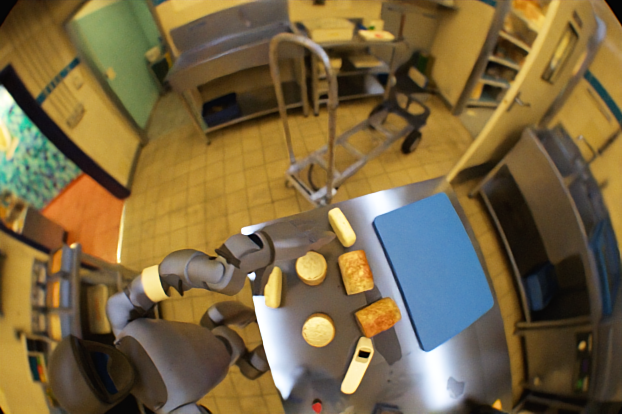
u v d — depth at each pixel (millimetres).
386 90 1846
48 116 545
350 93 1874
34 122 439
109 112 1396
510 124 886
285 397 385
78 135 970
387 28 1573
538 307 846
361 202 588
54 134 684
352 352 429
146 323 297
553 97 612
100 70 1087
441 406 330
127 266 1447
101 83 1094
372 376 398
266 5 1186
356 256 458
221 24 1229
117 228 1621
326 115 2016
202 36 1265
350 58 1718
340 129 1920
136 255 1490
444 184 601
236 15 1196
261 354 613
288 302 488
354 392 383
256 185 1701
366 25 1439
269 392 1057
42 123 518
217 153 1889
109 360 171
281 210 1595
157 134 2163
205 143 1969
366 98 2132
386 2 1268
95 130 1205
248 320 938
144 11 1402
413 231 528
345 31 1232
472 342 397
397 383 382
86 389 75
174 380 237
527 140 765
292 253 349
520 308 1093
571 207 521
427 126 1929
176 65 1224
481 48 1140
